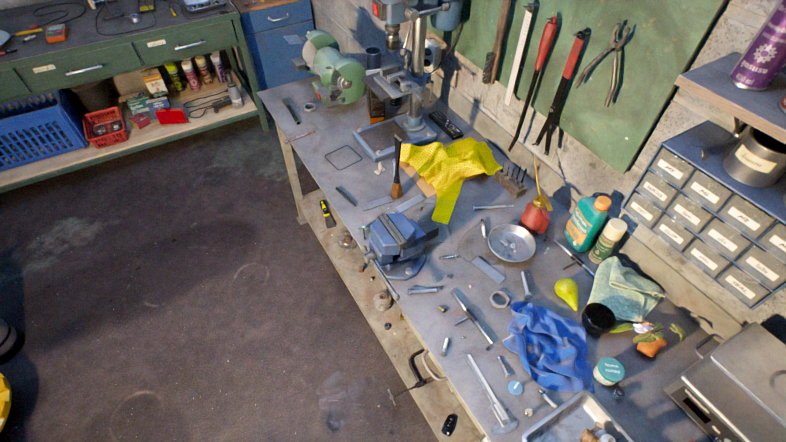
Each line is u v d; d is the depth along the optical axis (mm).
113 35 2266
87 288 2259
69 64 2221
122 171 2840
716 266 925
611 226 1220
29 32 2263
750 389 871
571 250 1368
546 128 1323
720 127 956
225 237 2486
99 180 2784
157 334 2093
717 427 968
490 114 1655
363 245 1267
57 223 2546
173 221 2562
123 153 2690
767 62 744
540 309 1219
